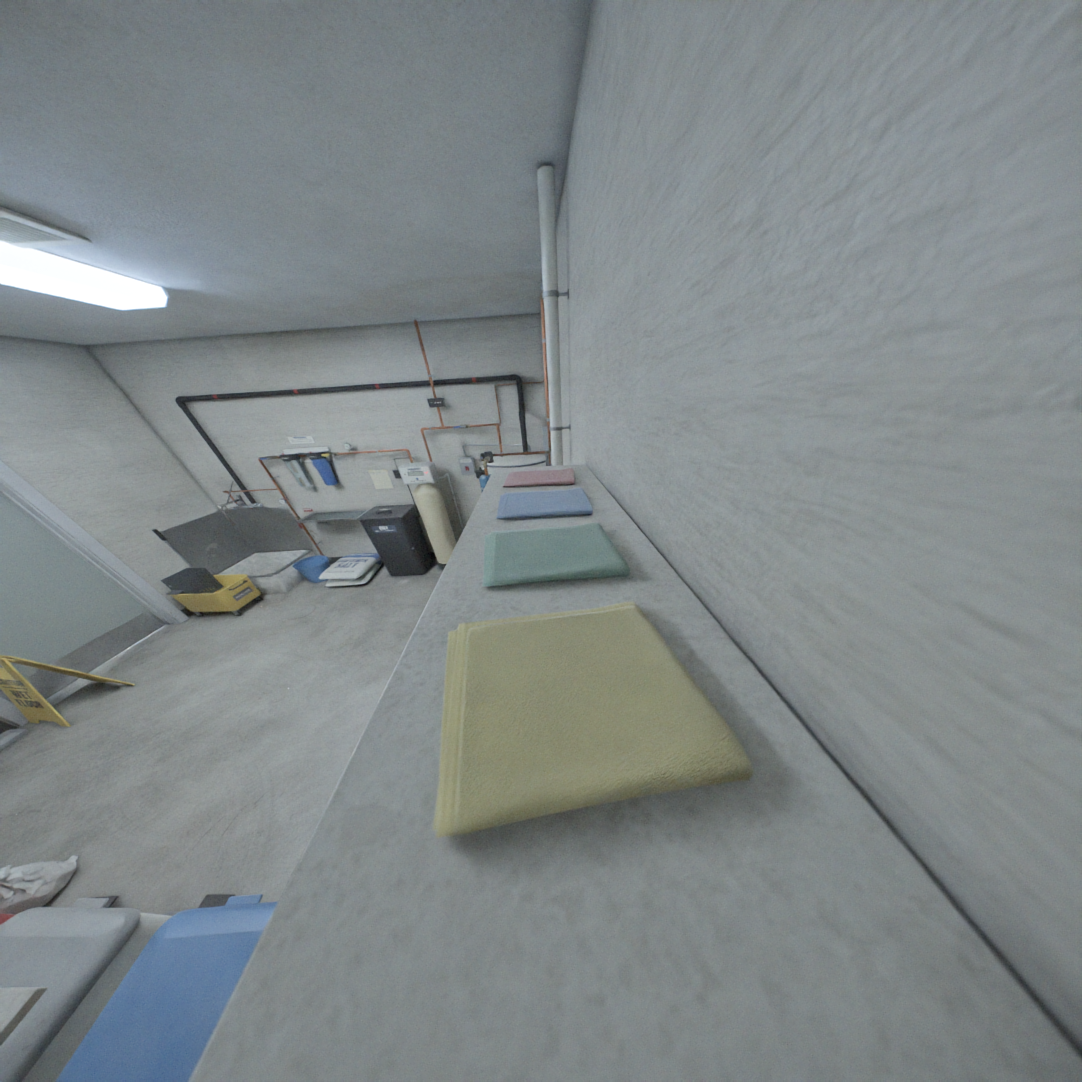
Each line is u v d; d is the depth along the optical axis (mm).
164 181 745
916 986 99
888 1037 92
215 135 632
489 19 468
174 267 1166
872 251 125
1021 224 87
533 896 122
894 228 117
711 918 114
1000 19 88
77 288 1135
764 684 202
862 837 132
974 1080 86
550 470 791
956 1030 92
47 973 679
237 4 433
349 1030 98
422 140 675
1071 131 78
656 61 284
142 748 1637
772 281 175
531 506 538
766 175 173
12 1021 401
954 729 112
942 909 113
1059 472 85
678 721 173
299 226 959
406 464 2576
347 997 104
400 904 122
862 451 135
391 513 2778
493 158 738
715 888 121
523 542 406
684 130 249
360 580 2973
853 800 144
